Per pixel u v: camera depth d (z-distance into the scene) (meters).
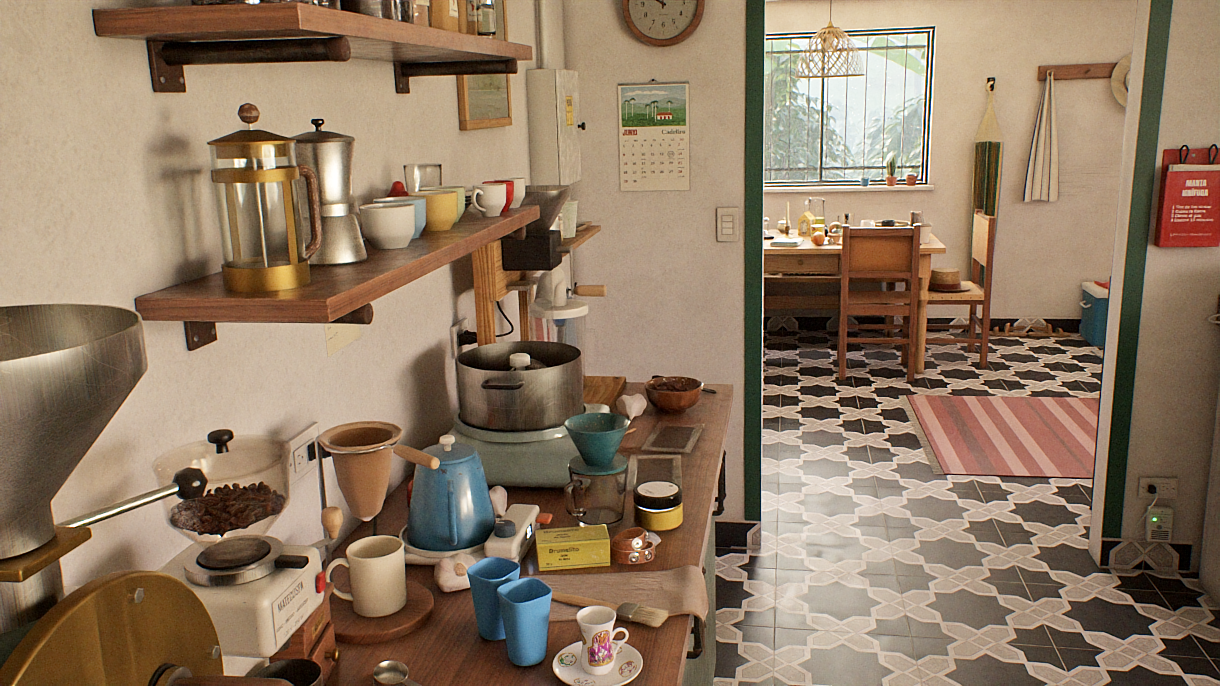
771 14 6.725
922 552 3.693
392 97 1.964
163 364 1.256
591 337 3.679
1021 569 3.548
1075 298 6.812
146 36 1.149
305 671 1.165
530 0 2.996
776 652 3.060
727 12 3.343
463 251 1.637
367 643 1.427
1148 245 3.291
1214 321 3.205
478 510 1.664
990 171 6.644
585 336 3.682
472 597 1.419
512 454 1.927
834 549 3.734
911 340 5.800
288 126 1.560
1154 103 3.188
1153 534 3.466
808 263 5.957
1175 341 3.344
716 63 3.386
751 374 3.603
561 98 2.995
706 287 3.565
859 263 5.793
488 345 2.123
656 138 3.472
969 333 6.426
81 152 1.111
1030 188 6.658
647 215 3.542
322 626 1.338
